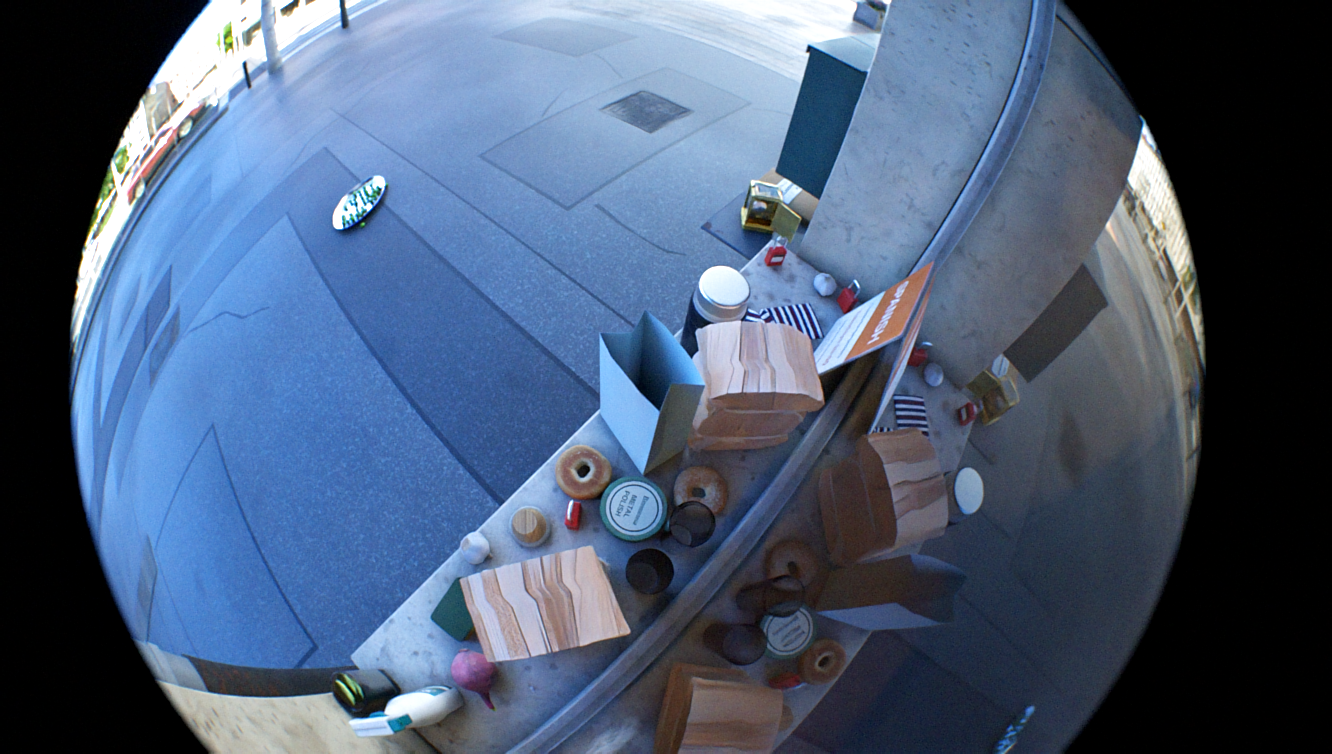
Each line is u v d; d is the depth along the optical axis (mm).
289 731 221
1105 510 583
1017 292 824
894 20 425
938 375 1231
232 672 271
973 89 414
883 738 901
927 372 1262
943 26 360
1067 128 391
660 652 572
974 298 959
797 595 1392
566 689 580
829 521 1515
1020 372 945
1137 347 464
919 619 1321
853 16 4968
